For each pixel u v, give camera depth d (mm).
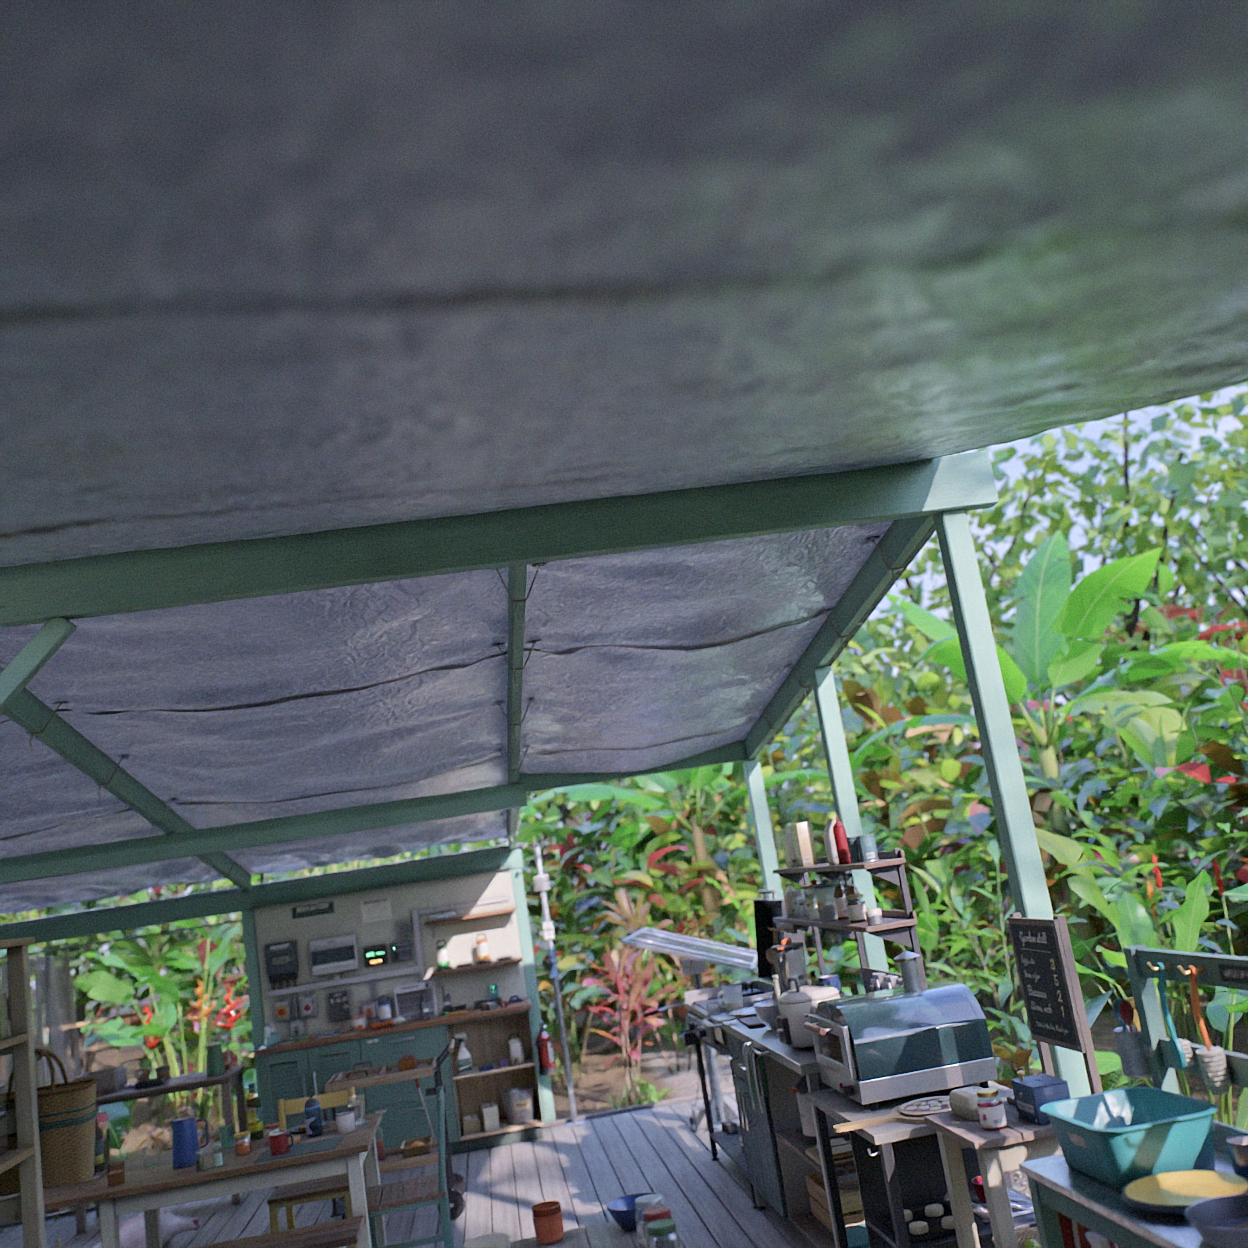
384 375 1038
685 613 5281
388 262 712
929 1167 4269
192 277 717
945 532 4265
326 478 1831
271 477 1788
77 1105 3492
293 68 481
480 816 8543
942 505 4244
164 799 6800
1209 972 2908
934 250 808
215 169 569
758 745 7448
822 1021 4524
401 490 2266
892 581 5336
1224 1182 2676
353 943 8956
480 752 6866
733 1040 6054
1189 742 8871
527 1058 8844
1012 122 594
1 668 4663
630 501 4122
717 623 5443
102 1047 13986
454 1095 8516
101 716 5280
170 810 7005
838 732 5975
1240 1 500
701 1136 7858
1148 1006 3197
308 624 4628
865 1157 4252
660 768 7698
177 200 604
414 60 483
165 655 4712
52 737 5143
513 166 591
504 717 6402
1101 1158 2838
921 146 614
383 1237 5926
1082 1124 2875
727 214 691
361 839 8360
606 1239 3236
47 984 8726
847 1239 4573
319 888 9109
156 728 5472
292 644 4788
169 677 4923
